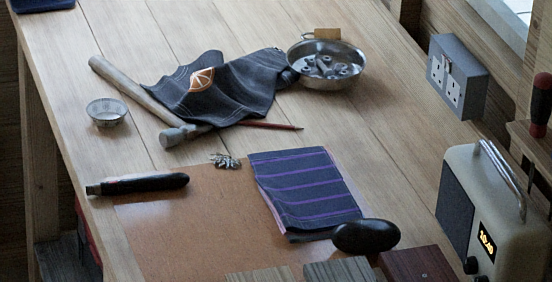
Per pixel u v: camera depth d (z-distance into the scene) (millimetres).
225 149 2350
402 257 2002
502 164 2038
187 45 2664
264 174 2259
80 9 2789
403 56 2515
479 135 2237
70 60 2609
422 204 2208
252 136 2386
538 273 1906
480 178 2002
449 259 2078
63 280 3108
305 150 2324
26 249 3468
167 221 2167
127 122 2422
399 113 2453
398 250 2017
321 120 2432
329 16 2773
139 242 2118
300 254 2093
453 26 2347
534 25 2063
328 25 2740
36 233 3221
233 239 2126
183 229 2149
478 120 2264
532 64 2082
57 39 2679
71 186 3469
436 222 2164
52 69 2579
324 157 2304
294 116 2443
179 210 2193
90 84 2533
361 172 2290
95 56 2574
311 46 2605
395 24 2557
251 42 2677
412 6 2568
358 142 2370
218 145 2361
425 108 2441
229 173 2285
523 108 2124
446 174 2071
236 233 2140
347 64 2581
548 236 1885
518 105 2140
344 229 2076
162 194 2231
